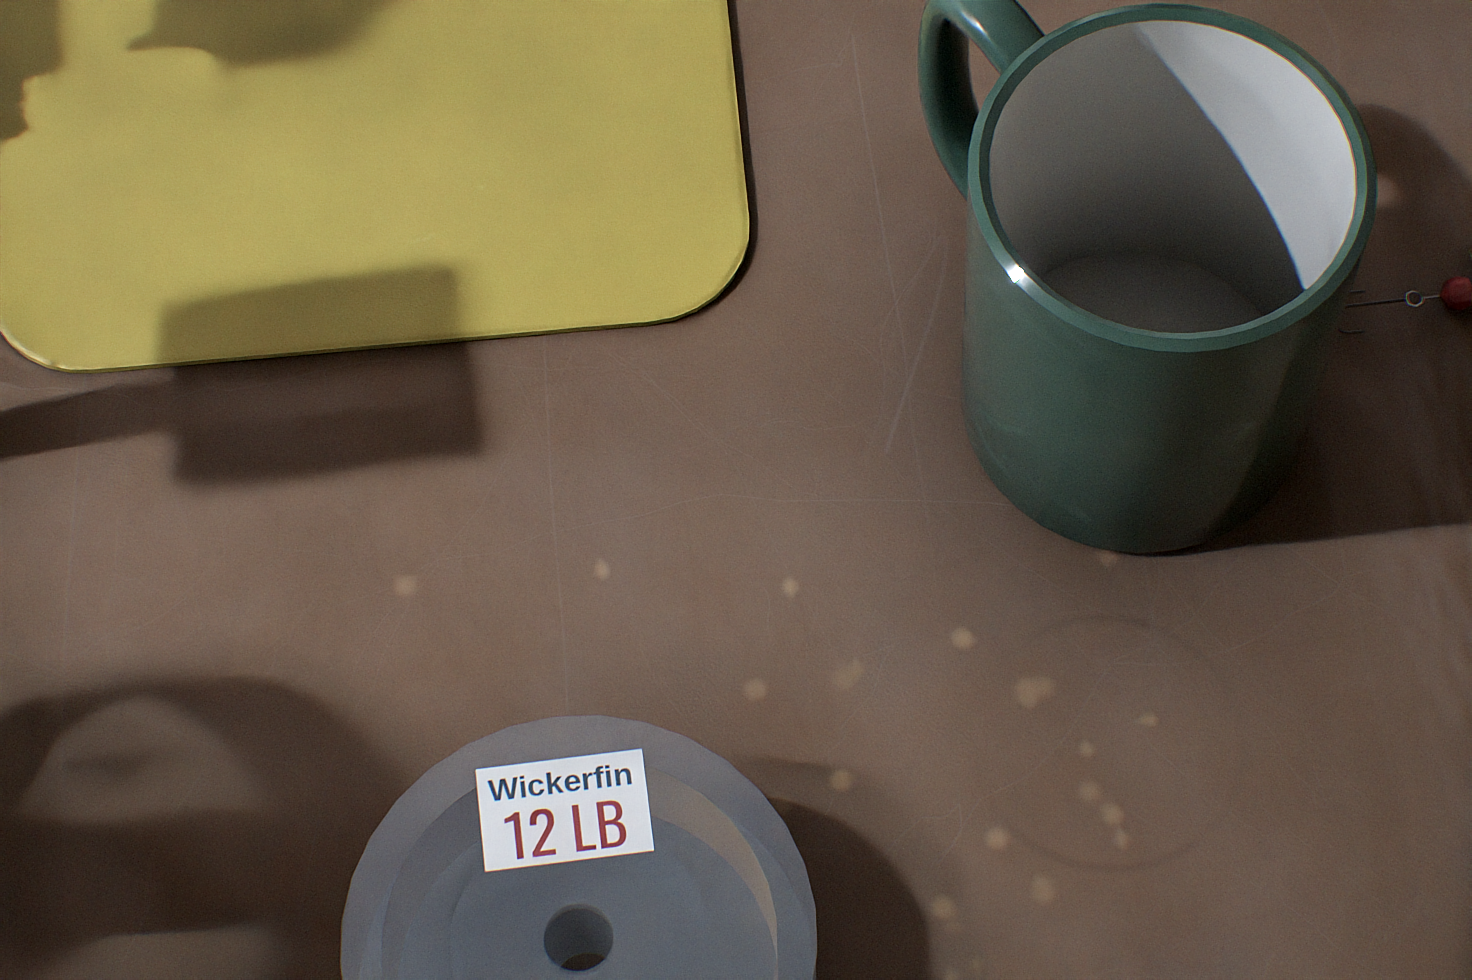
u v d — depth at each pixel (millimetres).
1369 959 680
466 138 776
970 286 682
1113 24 675
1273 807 696
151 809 702
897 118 779
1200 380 650
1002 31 683
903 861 692
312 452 741
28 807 702
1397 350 746
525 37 789
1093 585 721
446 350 752
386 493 735
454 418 744
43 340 754
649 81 783
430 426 743
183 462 740
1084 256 751
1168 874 689
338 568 727
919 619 718
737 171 770
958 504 731
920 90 726
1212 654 713
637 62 785
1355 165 658
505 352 752
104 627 722
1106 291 747
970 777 701
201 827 699
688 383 747
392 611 722
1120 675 711
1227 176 715
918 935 685
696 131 776
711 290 756
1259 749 702
